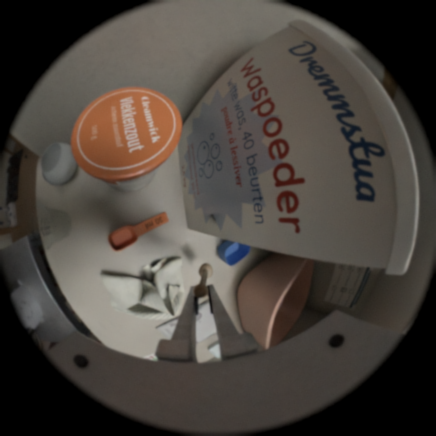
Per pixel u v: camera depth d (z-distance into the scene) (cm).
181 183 22.0
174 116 9.7
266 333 18.2
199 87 12.3
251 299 24.7
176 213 21.8
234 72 7.0
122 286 13.9
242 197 10.4
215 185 13.3
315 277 35.9
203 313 23.1
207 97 11.3
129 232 17.0
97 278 13.1
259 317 21.7
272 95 5.6
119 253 15.9
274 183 7.7
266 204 8.5
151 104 8.2
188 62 7.2
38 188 5.8
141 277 17.8
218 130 11.1
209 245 25.6
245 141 8.8
